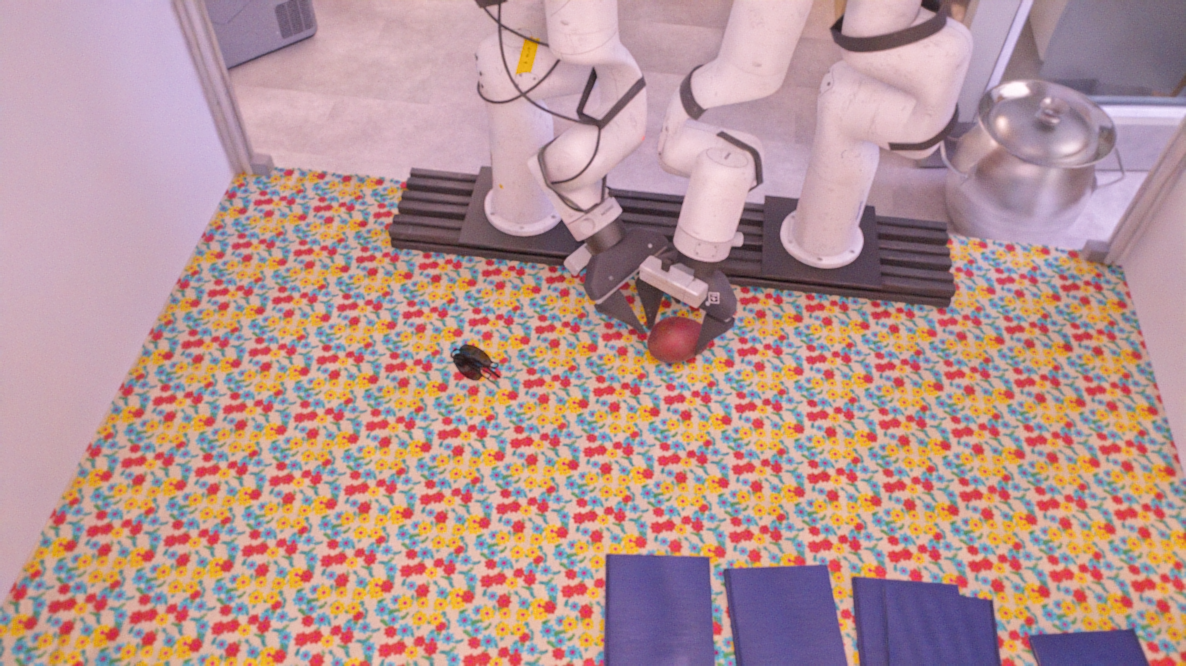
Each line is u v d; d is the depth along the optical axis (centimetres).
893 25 113.2
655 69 332.1
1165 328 139.2
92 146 122.1
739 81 113.5
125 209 131.1
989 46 267.6
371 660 111.5
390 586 117.2
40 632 112.5
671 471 128.4
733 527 123.4
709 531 123.0
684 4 357.7
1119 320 147.2
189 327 141.6
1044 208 255.1
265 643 112.4
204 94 149.2
